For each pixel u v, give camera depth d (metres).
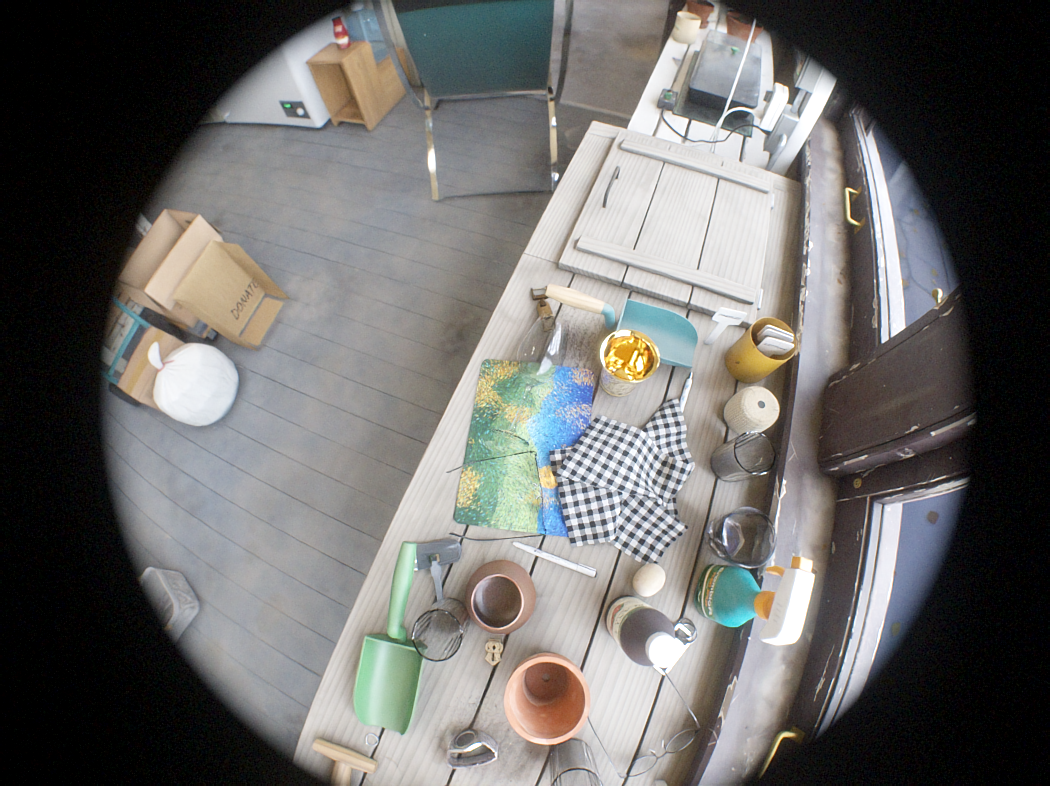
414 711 0.478
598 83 2.394
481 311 1.747
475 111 2.281
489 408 0.671
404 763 0.482
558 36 2.656
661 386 0.686
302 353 1.681
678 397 0.679
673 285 0.739
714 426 0.659
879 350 0.505
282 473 1.490
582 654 0.539
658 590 0.540
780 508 0.551
